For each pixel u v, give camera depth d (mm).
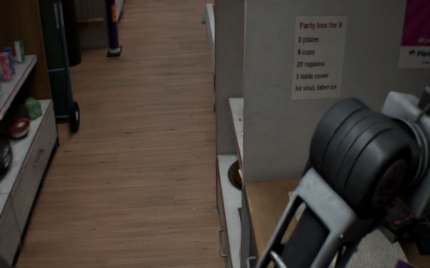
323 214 375
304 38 1180
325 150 373
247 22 1148
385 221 1116
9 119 2854
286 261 408
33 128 2756
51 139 3044
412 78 1262
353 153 351
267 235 1147
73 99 3618
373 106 1290
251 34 1163
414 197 424
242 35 2226
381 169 338
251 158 1326
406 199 431
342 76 1239
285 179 1338
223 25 2195
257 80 1221
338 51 1204
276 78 1223
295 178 1342
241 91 2358
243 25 2204
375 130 352
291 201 401
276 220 1193
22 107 2851
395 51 1220
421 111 418
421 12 1174
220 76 2311
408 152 353
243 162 1330
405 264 1039
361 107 375
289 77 1226
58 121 3537
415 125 414
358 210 357
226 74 2309
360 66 1230
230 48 2250
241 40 2237
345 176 356
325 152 375
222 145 2488
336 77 1238
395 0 1154
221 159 2473
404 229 1098
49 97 3074
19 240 2321
